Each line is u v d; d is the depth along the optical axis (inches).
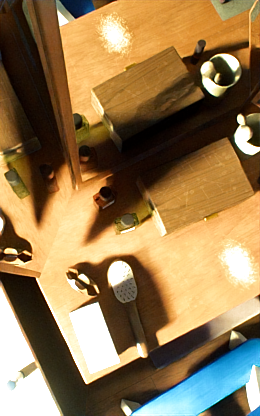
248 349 50.03
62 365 44.94
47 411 31.58
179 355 42.99
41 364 35.20
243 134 27.63
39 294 53.64
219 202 30.29
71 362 52.35
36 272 27.43
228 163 30.67
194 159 30.70
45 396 31.79
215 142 30.88
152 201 30.31
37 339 38.59
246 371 49.71
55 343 47.40
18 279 44.00
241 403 59.00
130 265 31.91
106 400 59.01
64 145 21.40
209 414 58.80
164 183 30.46
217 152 30.77
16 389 31.85
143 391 59.17
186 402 49.24
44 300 55.46
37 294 51.96
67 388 41.40
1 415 31.53
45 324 46.98
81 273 31.51
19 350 32.22
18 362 32.11
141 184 31.18
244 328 60.33
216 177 30.53
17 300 38.26
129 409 54.77
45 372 35.22
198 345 43.14
